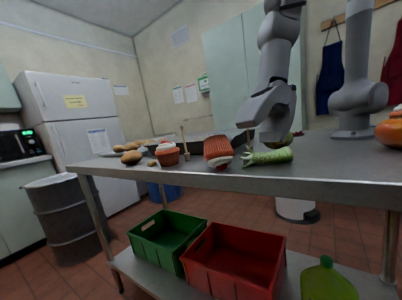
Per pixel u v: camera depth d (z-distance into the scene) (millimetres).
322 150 421
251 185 338
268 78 371
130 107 3192
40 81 1660
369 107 433
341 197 259
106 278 1288
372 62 1632
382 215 1470
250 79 1852
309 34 1816
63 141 1797
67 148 1824
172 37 2729
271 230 1506
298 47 1549
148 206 2381
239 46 1819
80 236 1479
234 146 606
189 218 1169
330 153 388
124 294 1136
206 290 781
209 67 2072
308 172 303
